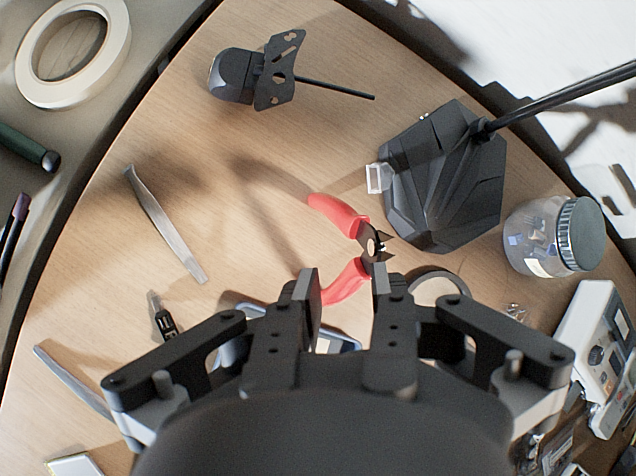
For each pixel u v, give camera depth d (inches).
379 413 2.11
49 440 10.04
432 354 5.46
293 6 12.64
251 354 4.33
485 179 12.86
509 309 13.69
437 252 13.09
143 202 10.97
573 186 15.92
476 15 11.05
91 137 11.78
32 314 10.34
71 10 10.80
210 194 11.80
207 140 11.85
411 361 3.69
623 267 15.90
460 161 12.45
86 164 12.16
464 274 13.49
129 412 4.13
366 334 12.63
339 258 12.55
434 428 2.07
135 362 4.66
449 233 12.63
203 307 11.61
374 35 13.22
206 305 11.63
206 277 11.57
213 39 12.00
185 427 2.25
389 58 13.29
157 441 2.32
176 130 11.66
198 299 11.59
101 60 10.98
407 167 12.37
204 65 11.91
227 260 11.82
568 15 8.27
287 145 12.37
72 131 11.62
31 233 11.17
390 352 4.07
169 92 11.65
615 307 12.48
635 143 10.47
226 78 10.76
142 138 11.42
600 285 13.19
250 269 11.96
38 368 10.25
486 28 11.34
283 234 12.22
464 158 12.46
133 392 4.17
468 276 13.53
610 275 15.54
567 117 12.50
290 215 12.29
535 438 12.68
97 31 11.85
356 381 4.07
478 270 13.63
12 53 10.92
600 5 7.09
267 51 10.52
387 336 4.39
